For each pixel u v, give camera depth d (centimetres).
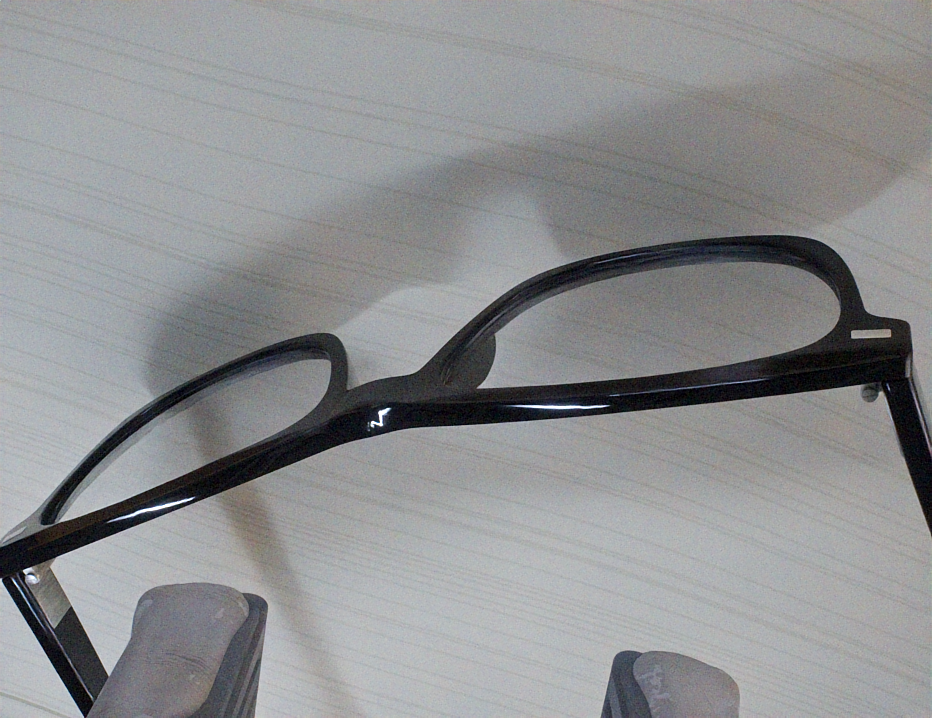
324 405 21.1
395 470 25.7
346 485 26.0
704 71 21.3
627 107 21.8
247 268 24.3
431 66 22.1
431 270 23.8
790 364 18.3
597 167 22.4
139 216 24.3
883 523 24.0
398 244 23.7
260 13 22.2
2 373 26.5
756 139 21.6
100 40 23.0
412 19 21.8
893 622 24.9
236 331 24.9
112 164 24.0
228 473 20.8
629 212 22.6
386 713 28.3
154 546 27.5
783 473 24.0
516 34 21.6
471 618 26.7
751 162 21.8
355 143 23.0
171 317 25.1
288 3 22.0
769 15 20.7
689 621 25.7
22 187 24.6
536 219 23.0
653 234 22.7
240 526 26.8
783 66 21.0
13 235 25.1
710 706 15.0
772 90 21.2
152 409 25.2
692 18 21.0
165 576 27.8
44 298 25.6
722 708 15.1
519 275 23.5
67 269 25.2
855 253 22.1
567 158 22.4
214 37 22.6
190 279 24.6
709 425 23.9
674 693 15.0
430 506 25.8
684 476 24.5
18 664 29.9
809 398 23.3
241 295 24.6
